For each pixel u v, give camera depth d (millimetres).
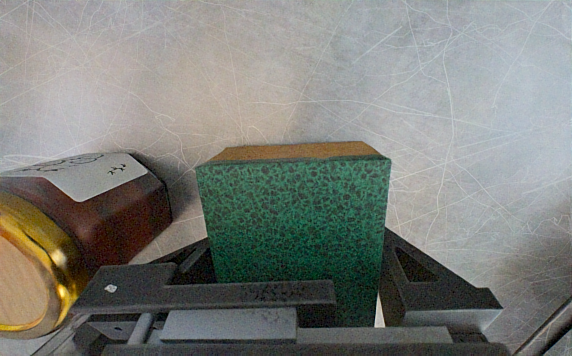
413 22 110
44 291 86
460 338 90
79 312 77
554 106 115
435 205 138
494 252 144
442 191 134
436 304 84
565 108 115
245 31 117
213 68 124
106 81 132
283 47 118
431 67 115
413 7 108
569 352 152
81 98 136
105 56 127
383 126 126
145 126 138
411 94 119
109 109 137
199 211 154
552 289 148
